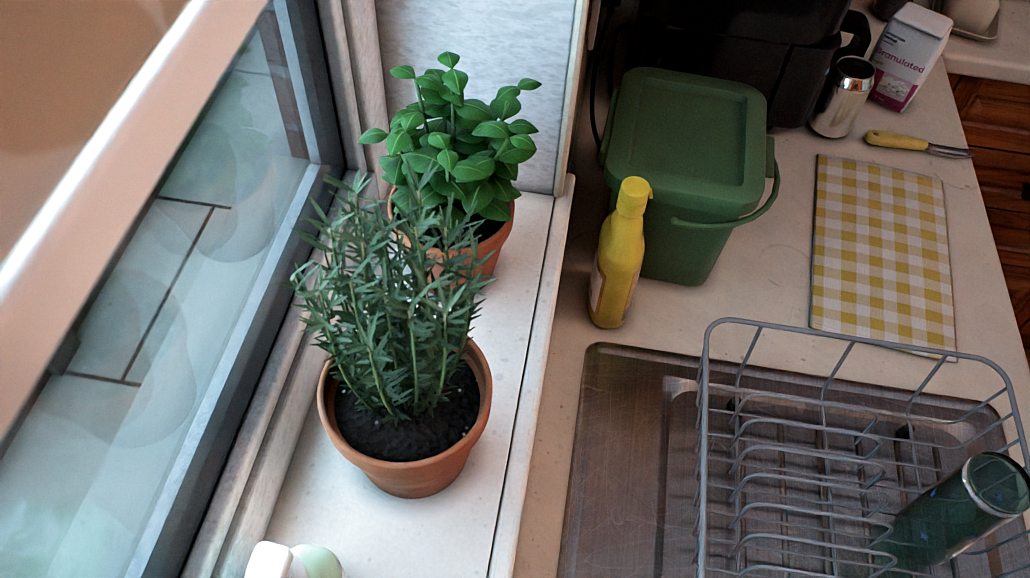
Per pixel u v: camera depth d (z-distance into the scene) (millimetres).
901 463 834
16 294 173
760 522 812
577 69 701
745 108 922
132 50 208
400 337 482
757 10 994
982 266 1032
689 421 879
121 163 204
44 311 182
